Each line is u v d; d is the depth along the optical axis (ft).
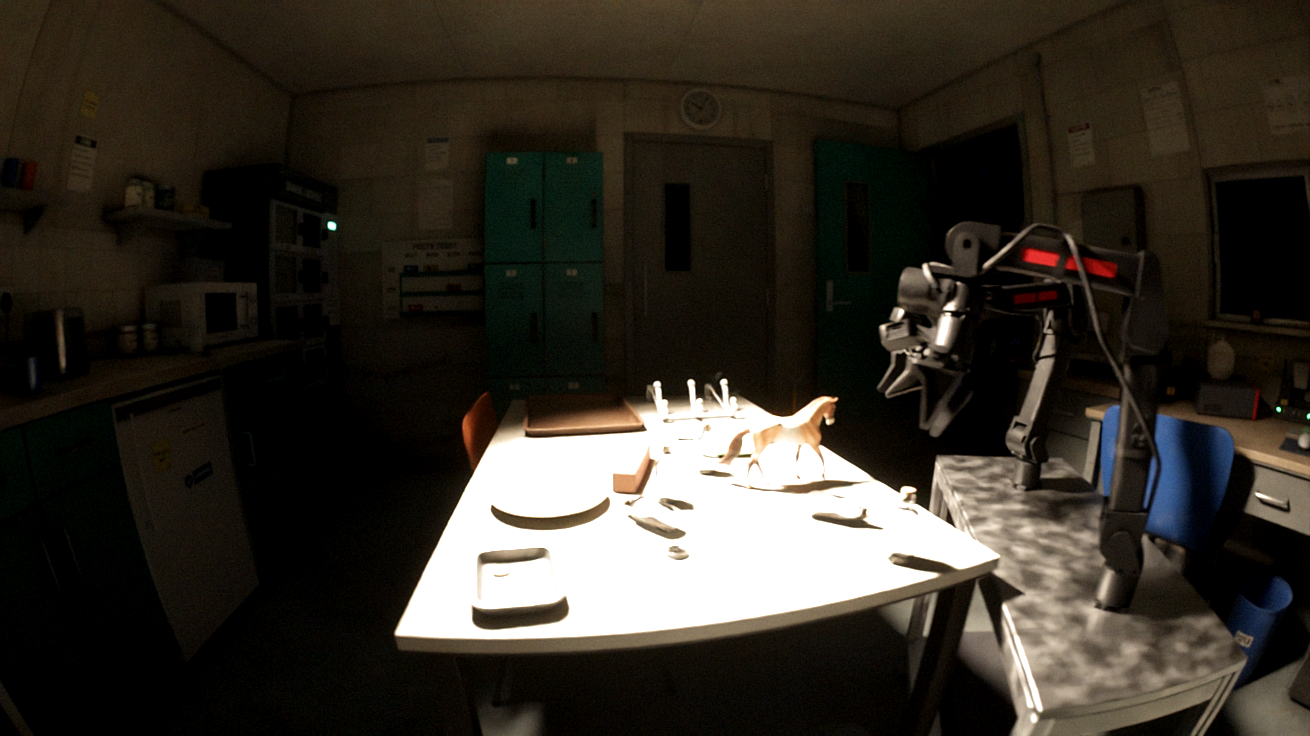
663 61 8.686
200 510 3.816
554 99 9.311
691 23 7.240
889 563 1.908
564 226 8.100
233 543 4.296
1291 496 1.544
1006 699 2.432
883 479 8.932
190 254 5.761
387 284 9.047
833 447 9.752
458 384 9.460
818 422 2.907
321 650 3.955
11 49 1.323
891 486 8.559
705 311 10.137
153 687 2.341
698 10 6.818
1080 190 5.963
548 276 8.124
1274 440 2.062
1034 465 2.796
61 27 2.069
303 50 6.704
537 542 2.201
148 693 2.229
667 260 21.673
